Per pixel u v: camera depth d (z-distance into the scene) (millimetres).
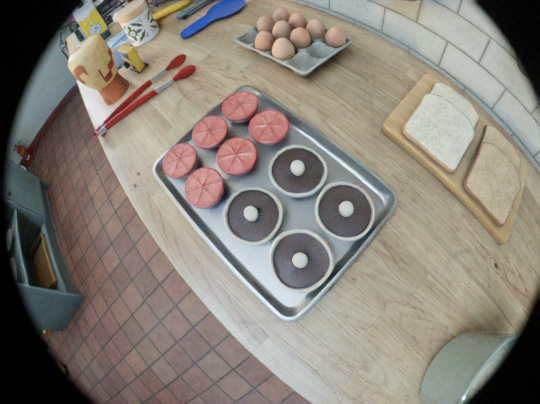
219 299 324
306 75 421
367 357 273
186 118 437
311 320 302
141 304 1214
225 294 326
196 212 369
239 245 345
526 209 296
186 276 339
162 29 597
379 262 316
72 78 1923
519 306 241
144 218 378
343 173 363
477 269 286
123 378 1043
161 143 425
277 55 413
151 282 1254
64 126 1914
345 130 388
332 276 306
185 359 1088
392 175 354
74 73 355
